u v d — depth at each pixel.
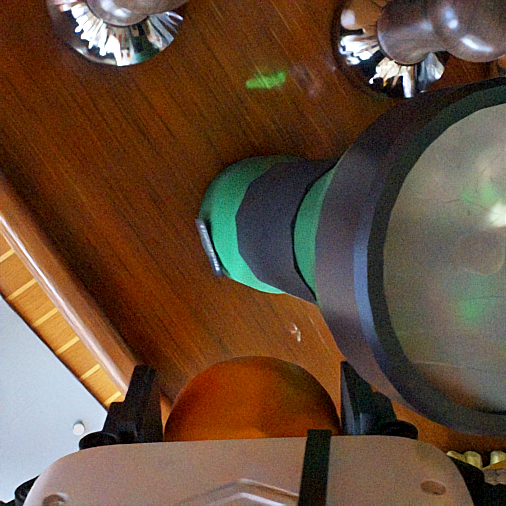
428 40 0.319
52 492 0.174
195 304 0.356
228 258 0.325
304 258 0.244
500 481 0.354
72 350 1.234
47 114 0.330
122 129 0.340
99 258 0.342
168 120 0.346
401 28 0.335
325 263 0.184
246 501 0.168
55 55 0.329
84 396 1.234
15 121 0.326
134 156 0.343
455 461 0.212
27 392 1.206
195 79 0.348
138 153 0.343
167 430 0.260
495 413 0.182
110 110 0.338
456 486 0.171
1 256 1.190
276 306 0.368
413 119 0.171
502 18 0.286
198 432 0.248
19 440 1.208
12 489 1.210
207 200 0.341
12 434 1.204
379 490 0.169
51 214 0.334
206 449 0.187
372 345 0.172
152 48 0.327
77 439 1.235
